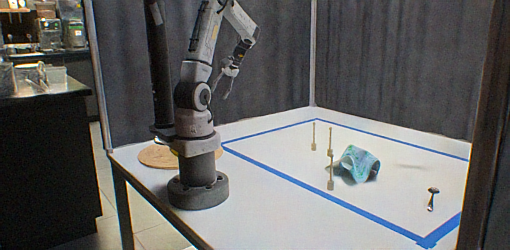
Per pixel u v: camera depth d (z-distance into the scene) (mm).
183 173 969
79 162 2118
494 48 298
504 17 292
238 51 1221
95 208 2232
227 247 797
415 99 1581
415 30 1539
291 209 951
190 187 971
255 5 1707
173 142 954
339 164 1131
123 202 1433
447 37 1436
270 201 994
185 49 1531
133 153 1368
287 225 878
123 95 1417
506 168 323
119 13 1344
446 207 949
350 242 808
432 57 1485
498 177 315
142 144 1465
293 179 1126
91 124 4639
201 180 967
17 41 4586
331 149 1303
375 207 954
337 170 1186
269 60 1819
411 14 1533
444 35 1443
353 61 1820
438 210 935
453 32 1415
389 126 1655
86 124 2097
